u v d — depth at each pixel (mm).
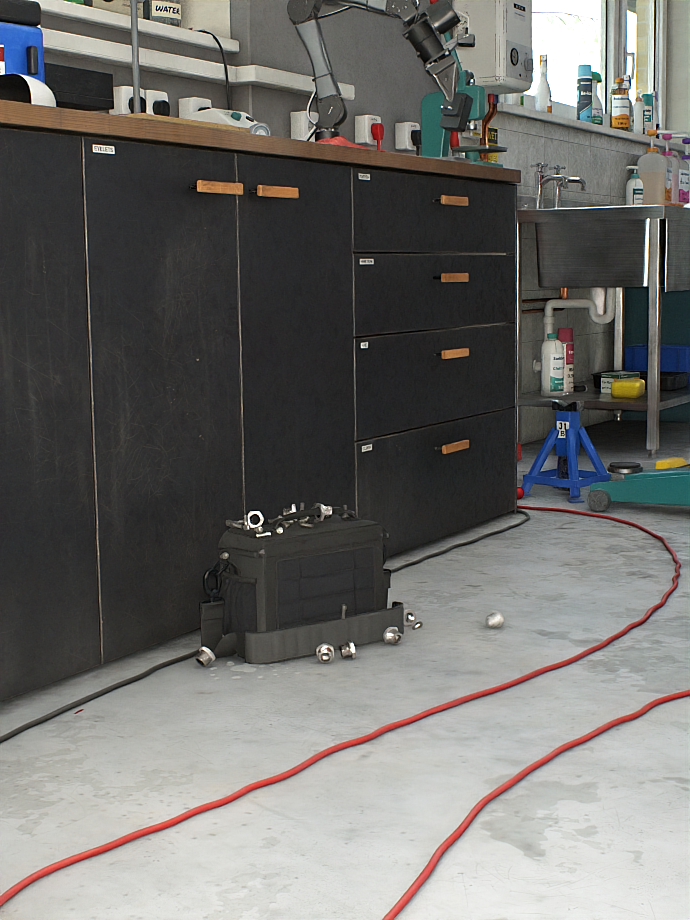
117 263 2403
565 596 2926
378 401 3217
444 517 3543
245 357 2749
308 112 3551
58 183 2266
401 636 2561
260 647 2439
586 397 5261
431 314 3421
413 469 3384
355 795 1829
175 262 2542
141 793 1846
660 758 1949
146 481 2504
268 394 2826
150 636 2539
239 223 2707
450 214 3480
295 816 1760
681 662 2422
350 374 3102
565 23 10758
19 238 2197
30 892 1551
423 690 2284
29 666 2270
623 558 3300
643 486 3892
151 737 2070
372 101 4224
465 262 3567
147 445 2501
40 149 2226
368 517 3207
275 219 2813
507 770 1912
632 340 6264
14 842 1690
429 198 3379
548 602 2875
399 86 4363
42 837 1704
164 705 2223
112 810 1788
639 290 6220
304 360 2935
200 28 3725
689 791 1824
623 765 1924
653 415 5012
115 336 2410
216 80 3586
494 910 1492
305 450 2958
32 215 2219
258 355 2787
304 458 2956
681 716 2130
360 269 3114
